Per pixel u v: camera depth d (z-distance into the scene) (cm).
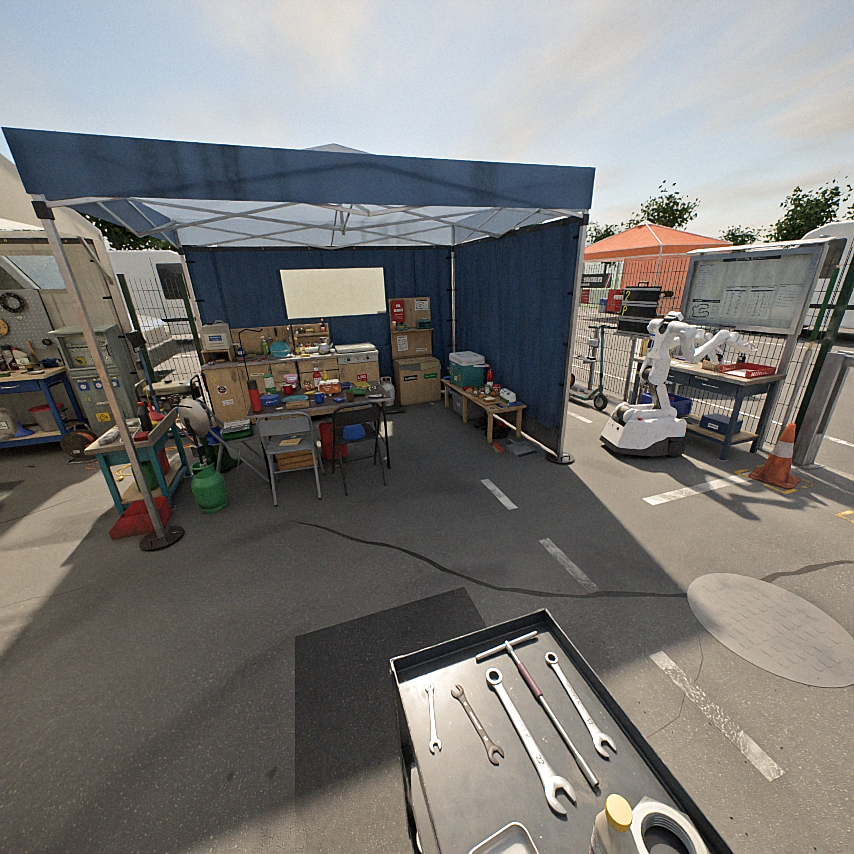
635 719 155.0
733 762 141.2
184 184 211.8
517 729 76.3
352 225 491.7
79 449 400.9
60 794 139.7
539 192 277.0
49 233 202.0
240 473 368.0
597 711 79.7
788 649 181.3
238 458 351.6
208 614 211.4
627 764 71.2
